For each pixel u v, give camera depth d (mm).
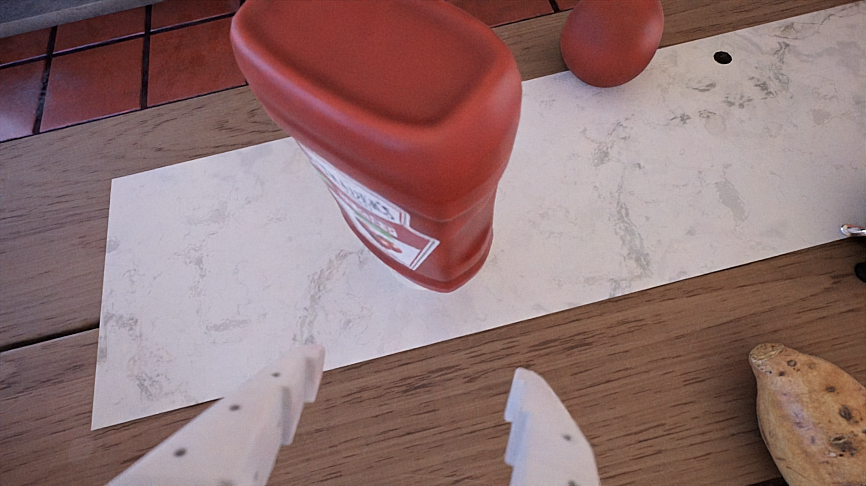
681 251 242
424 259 163
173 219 273
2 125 1325
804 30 298
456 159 91
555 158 271
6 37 1484
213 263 259
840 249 237
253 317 244
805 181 253
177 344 241
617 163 267
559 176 266
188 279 256
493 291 240
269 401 67
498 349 229
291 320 242
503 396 220
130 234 271
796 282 232
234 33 102
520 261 246
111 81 1367
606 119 280
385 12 102
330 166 126
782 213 246
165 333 244
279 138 294
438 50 96
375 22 101
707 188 256
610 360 223
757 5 311
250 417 63
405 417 219
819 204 247
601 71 261
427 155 88
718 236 244
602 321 231
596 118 281
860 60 284
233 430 60
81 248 271
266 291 249
